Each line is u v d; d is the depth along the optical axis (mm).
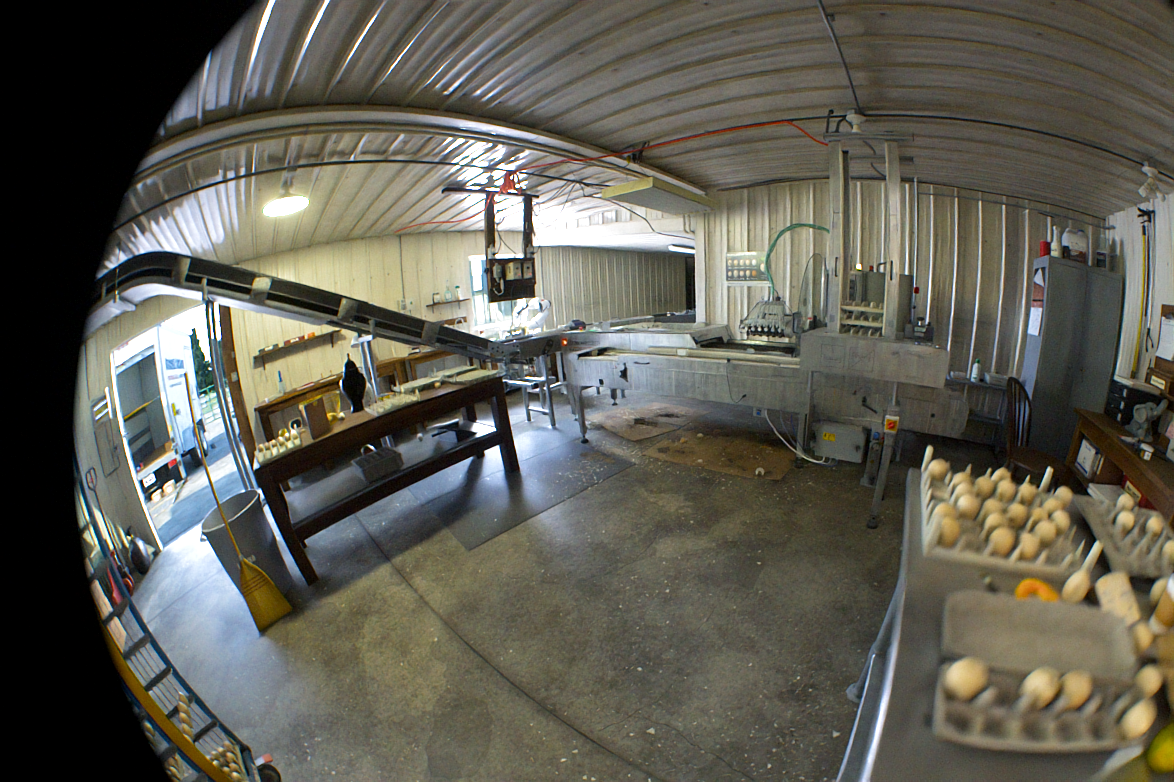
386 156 1321
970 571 501
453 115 1198
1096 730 195
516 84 1136
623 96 1484
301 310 1376
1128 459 1157
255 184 691
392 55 556
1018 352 2752
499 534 1982
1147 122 468
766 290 3680
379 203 2027
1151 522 444
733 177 3146
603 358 2846
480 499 2331
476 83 1024
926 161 2145
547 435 3455
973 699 280
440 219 3110
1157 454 1073
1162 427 1372
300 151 763
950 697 310
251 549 968
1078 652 297
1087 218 1946
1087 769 163
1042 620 352
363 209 1995
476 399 2332
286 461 1186
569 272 5813
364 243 2783
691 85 1422
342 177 1282
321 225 1860
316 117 592
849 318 2154
